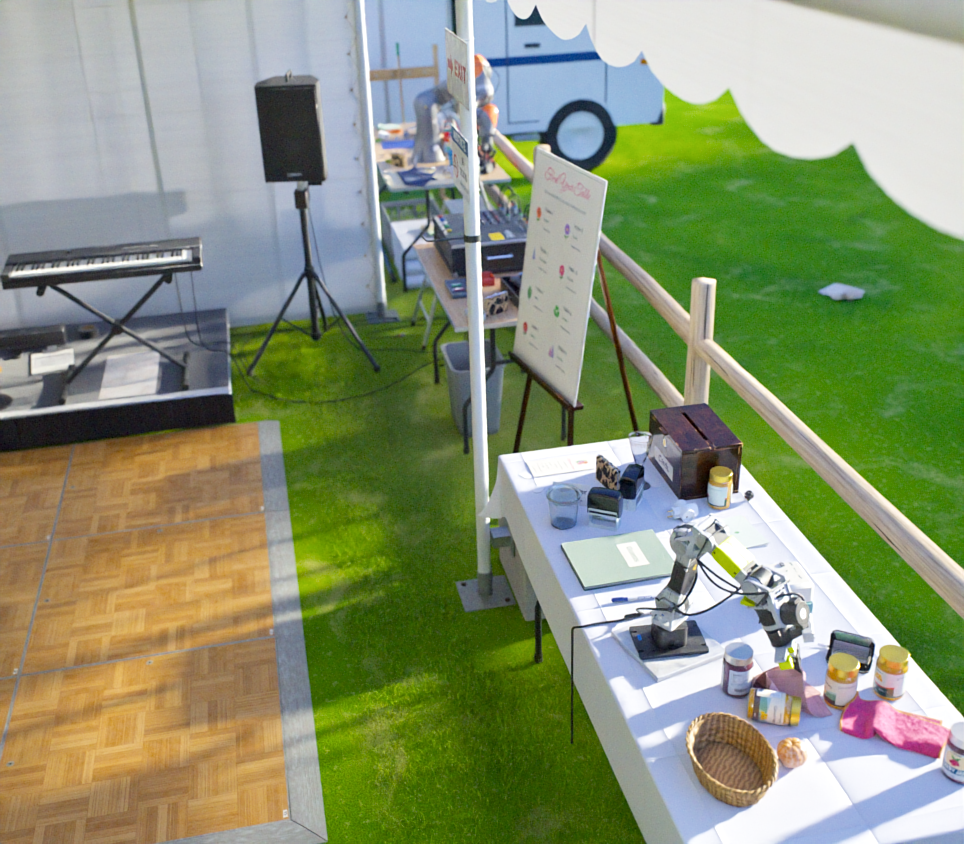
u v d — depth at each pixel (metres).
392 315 7.094
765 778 2.467
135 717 3.816
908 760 2.528
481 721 3.759
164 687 3.950
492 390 5.474
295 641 4.165
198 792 3.499
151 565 4.641
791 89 1.525
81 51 6.113
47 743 3.717
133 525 4.926
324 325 6.847
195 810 3.432
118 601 4.421
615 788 3.472
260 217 6.704
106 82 6.206
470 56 3.487
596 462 3.668
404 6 9.137
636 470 3.500
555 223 4.500
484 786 3.497
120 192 6.474
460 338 6.734
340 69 6.435
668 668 2.813
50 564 4.672
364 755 3.635
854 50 1.365
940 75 1.206
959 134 1.188
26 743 3.720
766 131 1.613
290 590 4.458
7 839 3.354
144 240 6.622
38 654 4.139
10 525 4.960
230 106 6.397
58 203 6.424
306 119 5.779
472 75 3.517
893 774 2.492
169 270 5.503
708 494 3.506
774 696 2.623
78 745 3.703
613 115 9.848
